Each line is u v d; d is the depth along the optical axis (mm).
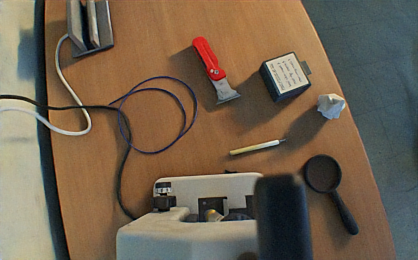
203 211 349
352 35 1429
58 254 463
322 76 529
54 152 484
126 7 568
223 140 493
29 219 410
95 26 524
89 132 495
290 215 76
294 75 487
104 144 490
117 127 498
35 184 458
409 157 1250
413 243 1137
